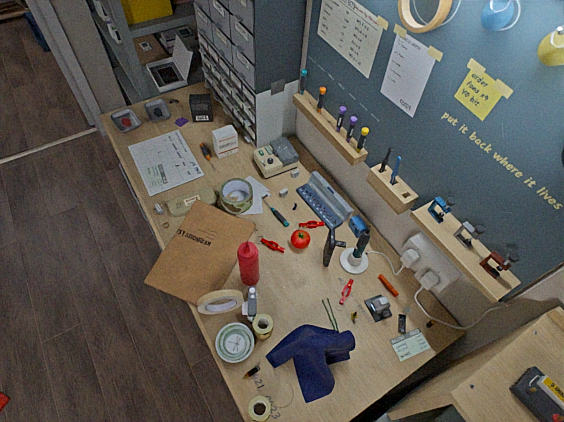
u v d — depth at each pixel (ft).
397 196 2.844
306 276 3.366
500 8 1.703
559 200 1.901
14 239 6.775
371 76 2.748
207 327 3.070
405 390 4.107
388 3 2.327
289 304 3.208
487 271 2.360
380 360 2.962
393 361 2.961
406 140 2.709
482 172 2.245
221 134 3.949
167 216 3.694
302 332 3.029
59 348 5.701
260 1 2.886
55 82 9.434
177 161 4.109
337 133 3.310
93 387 5.402
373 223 3.713
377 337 3.067
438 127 2.397
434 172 2.597
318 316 3.155
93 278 6.386
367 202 3.646
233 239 3.548
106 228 6.975
